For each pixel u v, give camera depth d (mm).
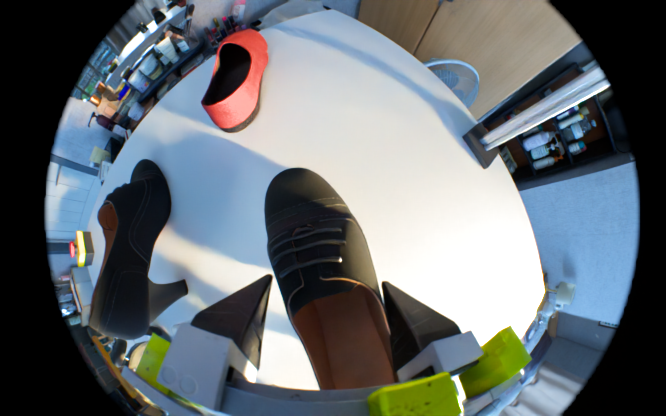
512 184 217
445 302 189
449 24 337
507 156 852
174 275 161
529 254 212
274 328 169
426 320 73
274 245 119
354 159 193
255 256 175
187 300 160
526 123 116
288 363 166
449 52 456
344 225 126
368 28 223
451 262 194
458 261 195
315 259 96
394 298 94
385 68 212
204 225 172
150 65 203
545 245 635
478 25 250
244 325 58
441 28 380
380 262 186
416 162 200
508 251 205
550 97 66
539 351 612
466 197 203
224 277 169
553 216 526
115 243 67
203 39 307
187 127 178
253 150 184
